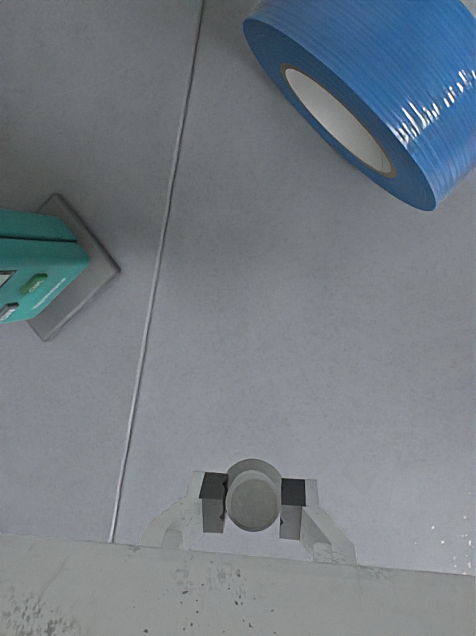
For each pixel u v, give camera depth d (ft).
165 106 1.122
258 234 1.114
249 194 1.107
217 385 1.184
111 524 1.301
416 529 1.124
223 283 1.147
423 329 1.063
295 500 0.592
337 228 1.075
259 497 0.552
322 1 0.620
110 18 1.124
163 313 1.190
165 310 1.188
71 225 1.177
